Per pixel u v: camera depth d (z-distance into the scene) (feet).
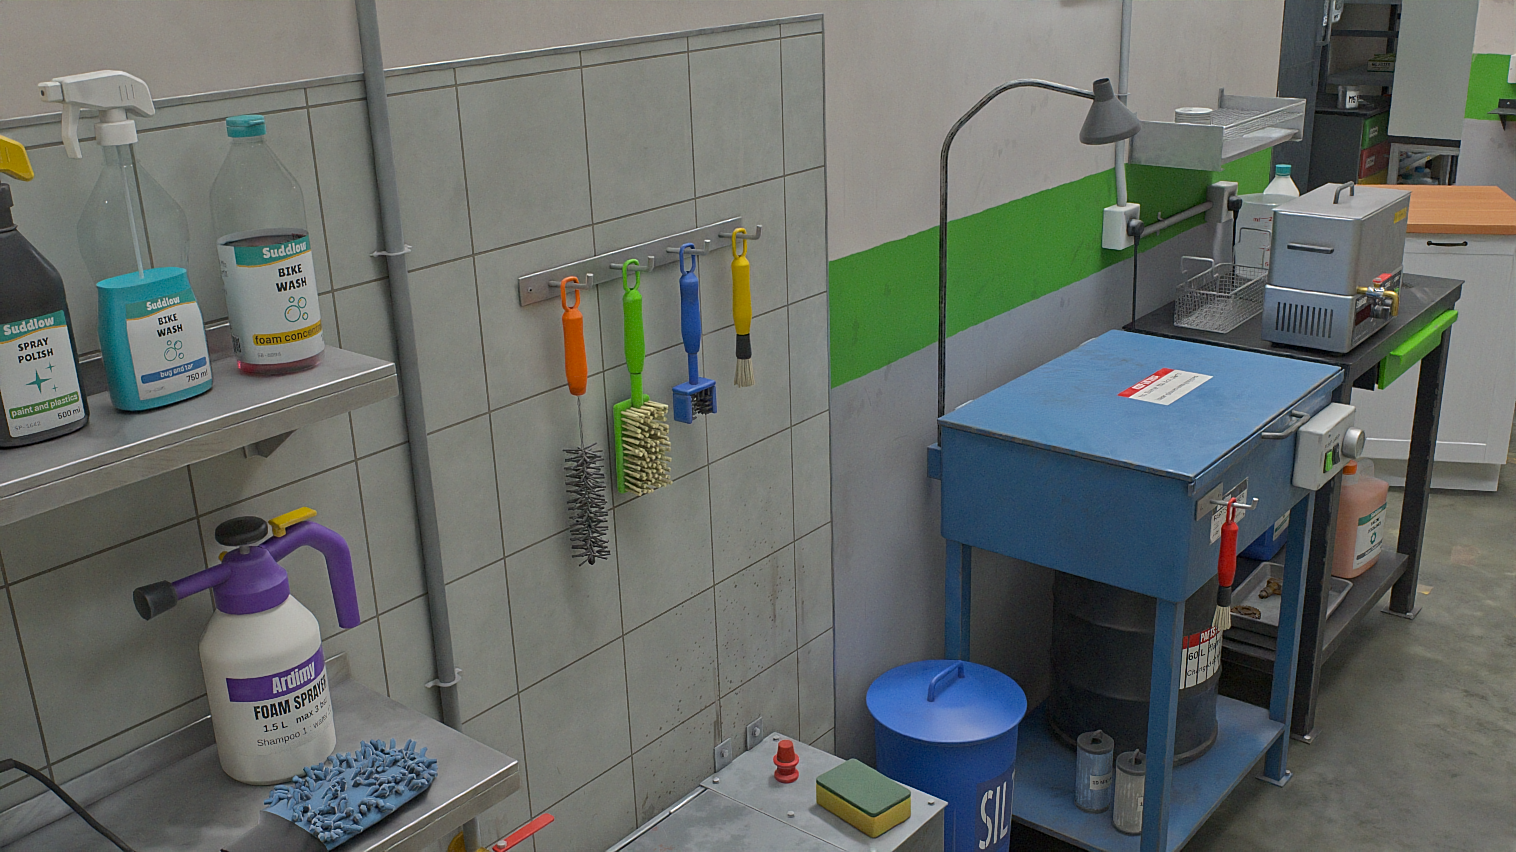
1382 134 20.768
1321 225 9.459
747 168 6.914
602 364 6.409
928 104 8.046
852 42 7.401
